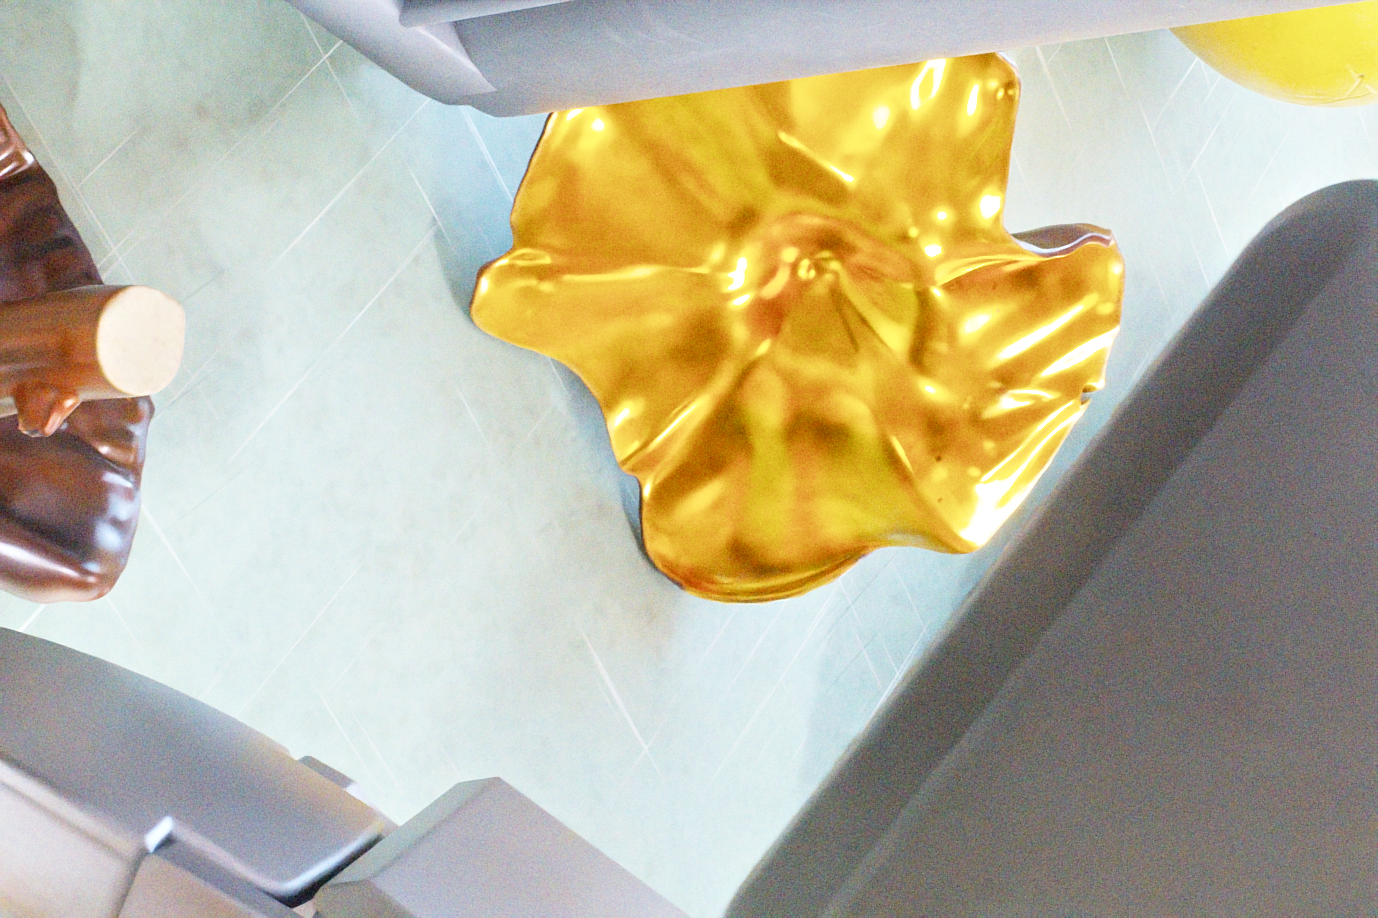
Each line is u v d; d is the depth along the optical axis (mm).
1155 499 51
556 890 191
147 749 193
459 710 327
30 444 263
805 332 341
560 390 342
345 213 313
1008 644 56
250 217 301
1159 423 55
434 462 324
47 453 263
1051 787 50
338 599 311
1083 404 351
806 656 383
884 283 336
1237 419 50
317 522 309
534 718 337
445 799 198
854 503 349
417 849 185
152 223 290
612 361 339
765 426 344
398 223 320
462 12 282
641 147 328
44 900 187
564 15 284
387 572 317
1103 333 346
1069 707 51
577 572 344
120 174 287
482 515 330
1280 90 440
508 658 334
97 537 264
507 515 334
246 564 300
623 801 351
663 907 198
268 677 302
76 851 185
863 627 395
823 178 323
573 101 299
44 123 279
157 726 197
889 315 338
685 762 361
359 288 315
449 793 200
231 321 299
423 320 323
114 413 269
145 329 217
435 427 324
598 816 347
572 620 343
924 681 58
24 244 270
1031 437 347
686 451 348
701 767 364
